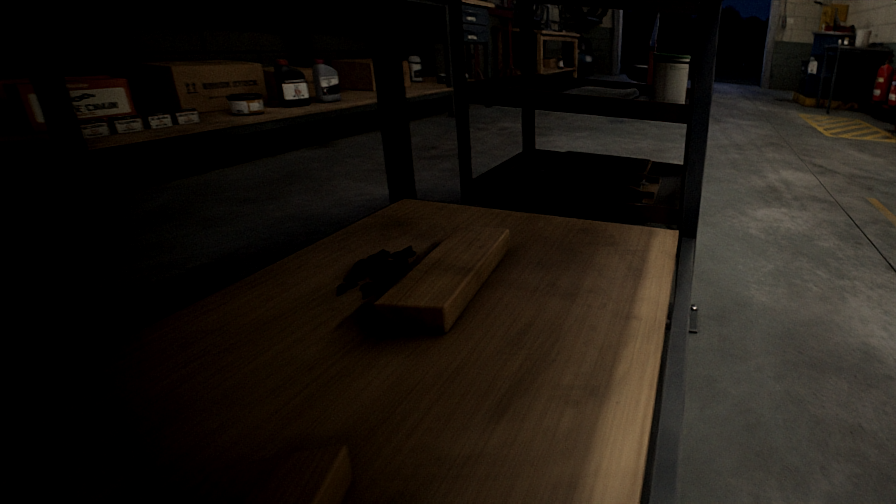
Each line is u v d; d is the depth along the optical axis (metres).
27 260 0.942
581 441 0.386
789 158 2.422
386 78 0.821
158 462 0.339
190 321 0.494
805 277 1.138
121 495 0.315
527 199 1.138
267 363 0.443
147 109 1.551
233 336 0.476
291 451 0.356
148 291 0.873
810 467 0.614
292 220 1.223
